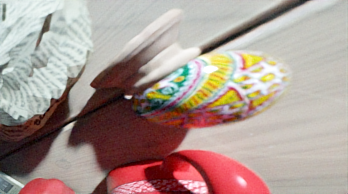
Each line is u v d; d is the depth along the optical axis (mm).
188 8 63
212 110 55
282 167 76
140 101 72
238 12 58
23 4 60
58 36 64
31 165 201
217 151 86
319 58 55
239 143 79
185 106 58
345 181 68
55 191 145
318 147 66
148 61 60
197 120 61
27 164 205
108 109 105
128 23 75
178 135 92
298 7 53
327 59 54
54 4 56
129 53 57
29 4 58
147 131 100
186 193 67
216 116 56
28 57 64
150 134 100
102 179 147
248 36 60
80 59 71
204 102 54
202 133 85
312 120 63
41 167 191
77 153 145
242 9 57
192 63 55
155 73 61
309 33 53
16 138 122
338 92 56
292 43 56
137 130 103
